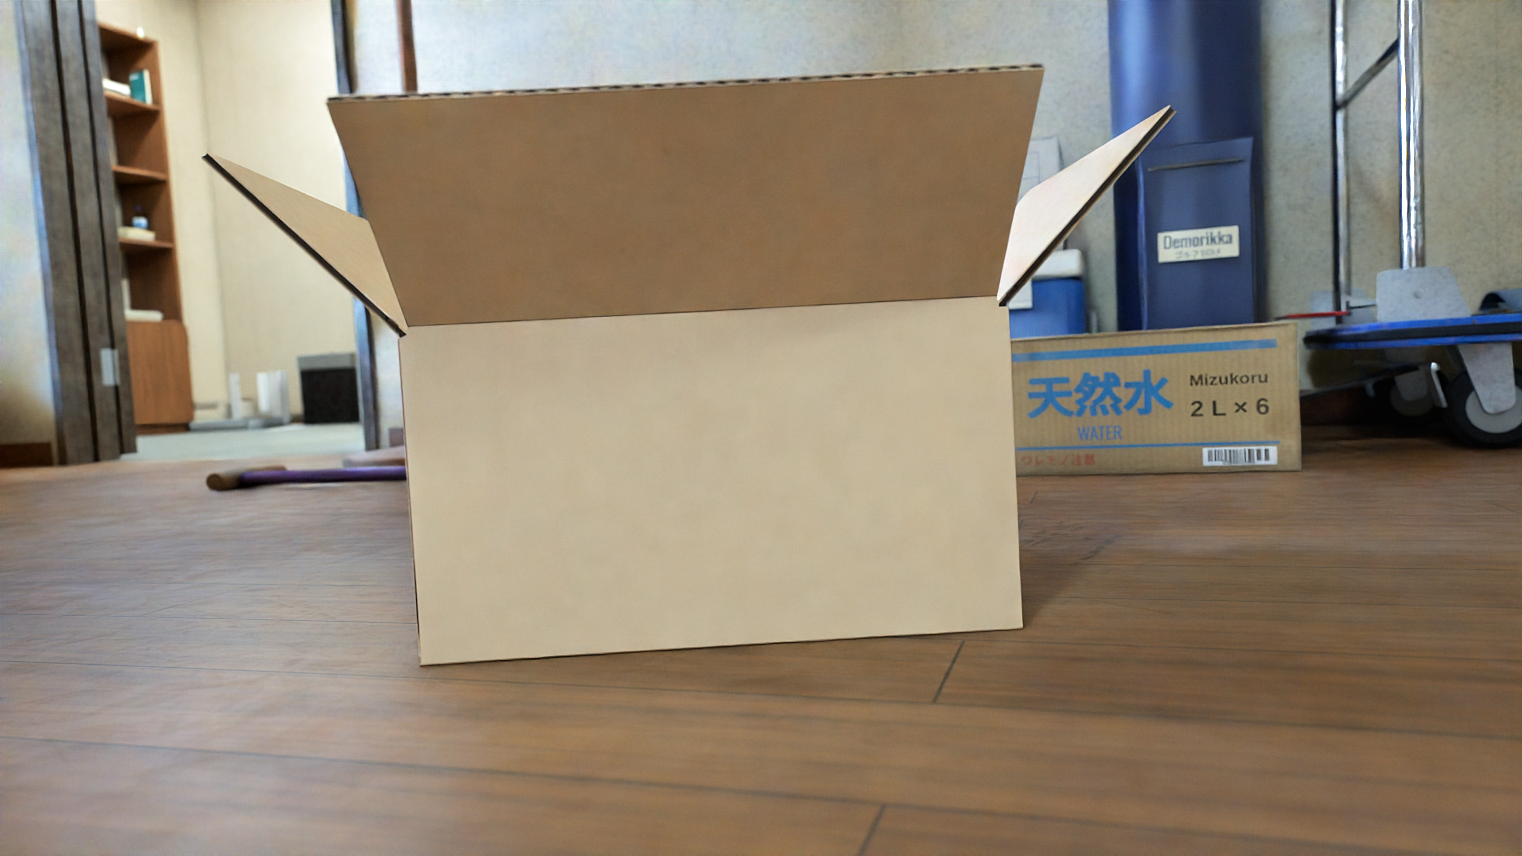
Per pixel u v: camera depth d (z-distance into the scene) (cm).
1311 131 173.7
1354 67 171.2
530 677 50.0
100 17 504.9
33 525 130.1
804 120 44.8
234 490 164.5
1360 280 172.8
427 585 52.9
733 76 204.7
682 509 53.1
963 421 53.2
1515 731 37.1
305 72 537.0
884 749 38.1
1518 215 165.5
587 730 41.9
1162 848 29.6
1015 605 53.8
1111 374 120.4
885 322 52.9
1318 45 172.6
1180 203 149.5
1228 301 148.4
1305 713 39.8
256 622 66.0
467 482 52.7
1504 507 84.4
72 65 270.5
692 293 51.7
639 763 38.0
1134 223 160.1
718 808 33.7
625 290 51.3
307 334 547.4
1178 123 154.3
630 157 45.7
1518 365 166.7
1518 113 164.7
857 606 53.5
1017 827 31.3
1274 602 57.0
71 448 266.9
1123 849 29.6
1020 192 159.4
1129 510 92.8
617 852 31.0
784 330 52.8
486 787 36.6
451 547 52.9
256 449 297.1
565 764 38.4
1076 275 156.2
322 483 168.5
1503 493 91.7
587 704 45.3
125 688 52.4
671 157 45.8
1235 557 69.7
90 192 274.7
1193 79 153.2
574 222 48.1
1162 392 118.9
